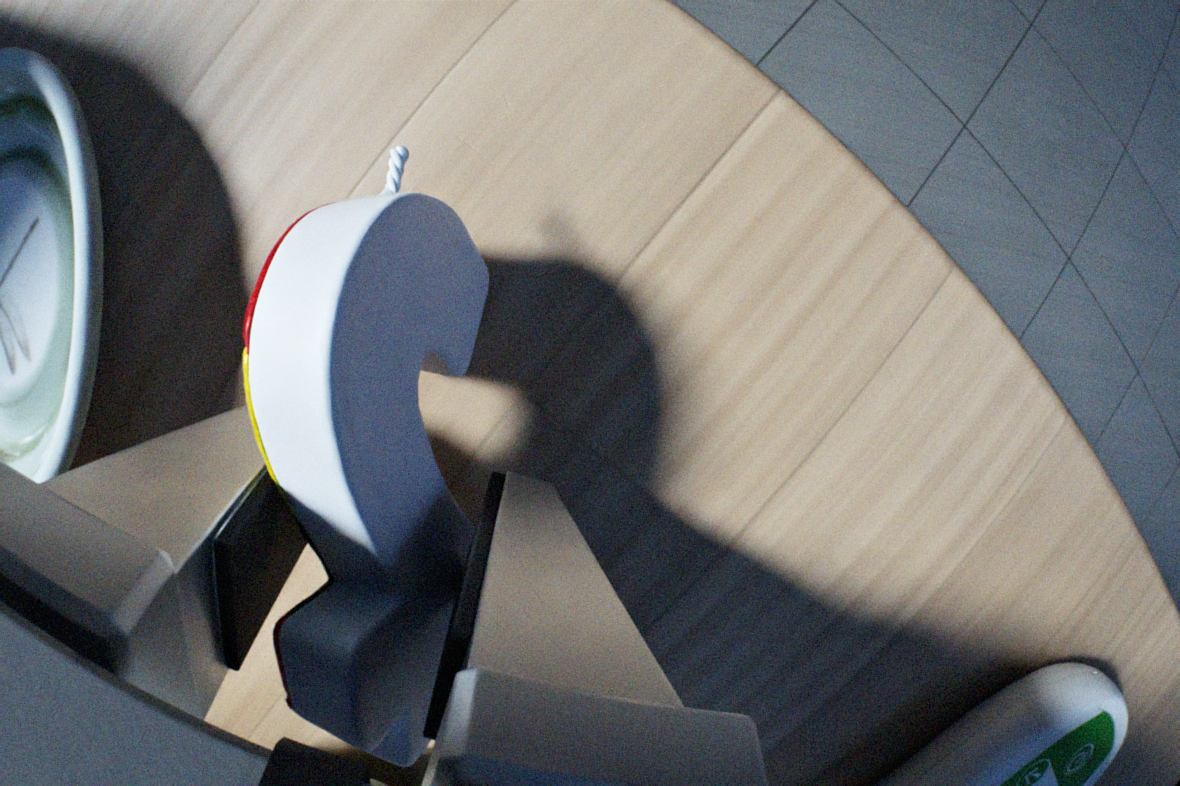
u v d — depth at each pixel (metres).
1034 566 0.102
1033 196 0.901
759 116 0.091
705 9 0.875
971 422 0.098
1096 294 0.924
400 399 0.072
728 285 0.096
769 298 0.096
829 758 0.110
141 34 0.089
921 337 0.096
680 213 0.094
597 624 0.063
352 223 0.062
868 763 0.110
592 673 0.056
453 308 0.083
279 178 0.094
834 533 0.102
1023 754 0.086
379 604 0.073
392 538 0.071
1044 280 0.924
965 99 0.880
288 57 0.091
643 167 0.093
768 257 0.095
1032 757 0.087
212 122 0.093
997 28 0.853
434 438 0.100
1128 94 0.851
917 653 0.106
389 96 0.092
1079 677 0.092
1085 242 0.909
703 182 0.093
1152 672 0.108
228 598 0.059
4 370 0.092
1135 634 0.106
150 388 0.100
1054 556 0.102
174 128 0.093
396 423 0.071
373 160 0.094
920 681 0.107
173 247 0.096
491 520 0.076
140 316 0.098
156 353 0.099
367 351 0.064
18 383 0.092
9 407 0.092
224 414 0.073
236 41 0.090
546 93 0.092
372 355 0.065
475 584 0.065
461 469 0.101
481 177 0.094
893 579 0.103
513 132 0.093
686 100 0.091
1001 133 0.886
